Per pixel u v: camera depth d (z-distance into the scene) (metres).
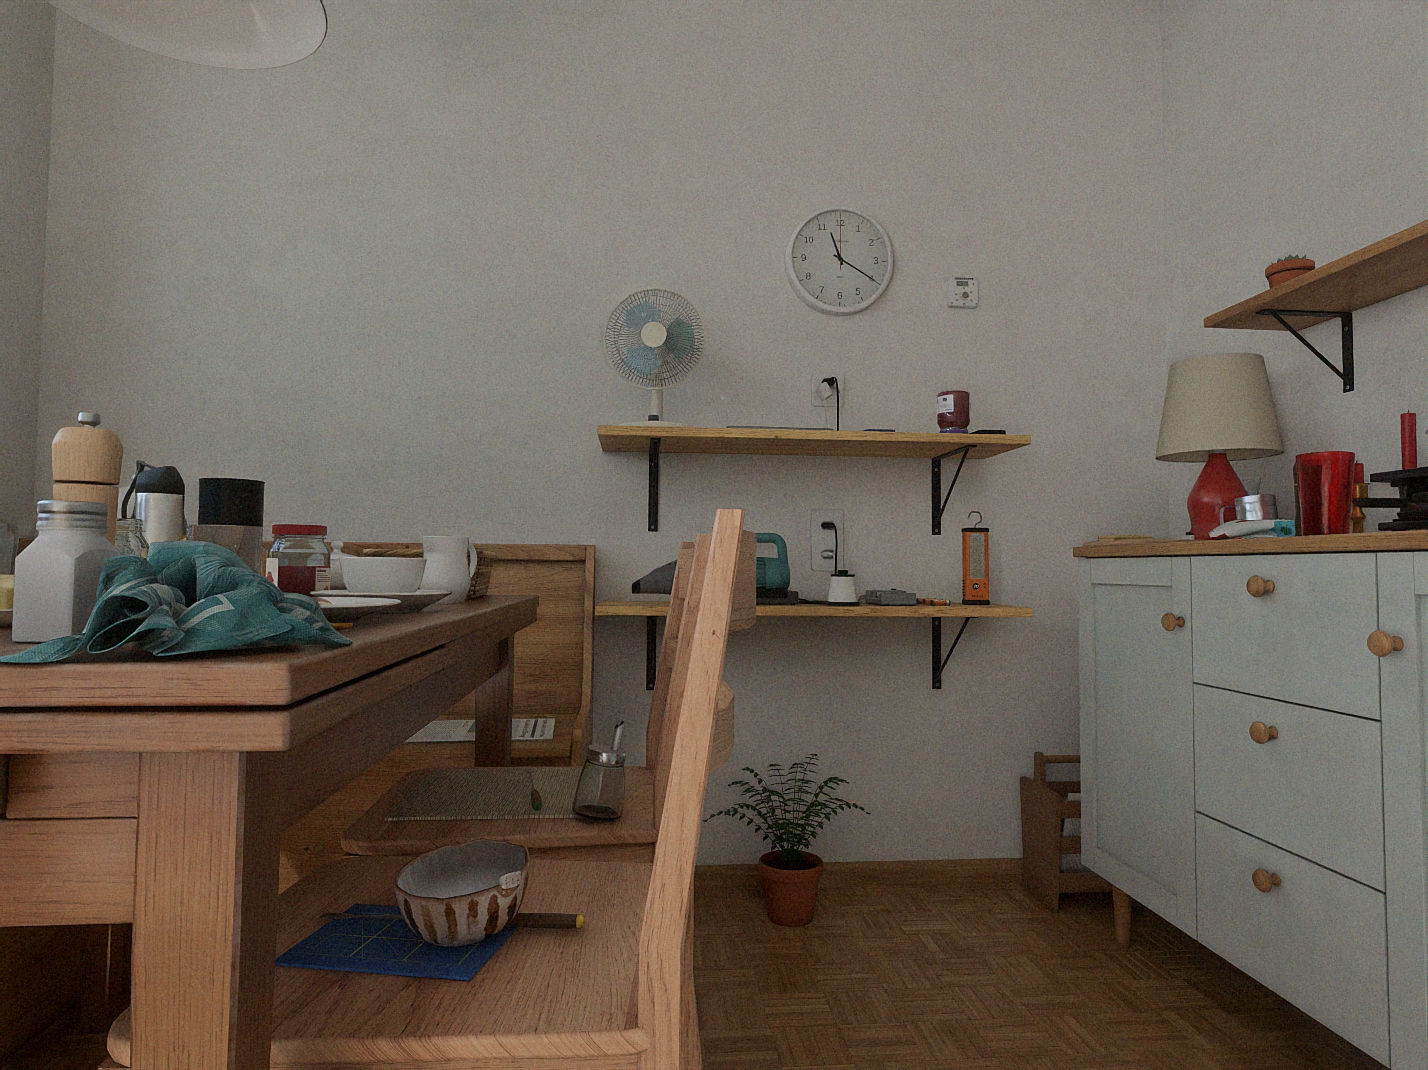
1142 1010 1.584
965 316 2.296
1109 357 2.328
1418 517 1.215
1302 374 1.861
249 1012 0.522
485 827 1.139
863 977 1.703
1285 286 1.617
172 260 2.115
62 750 0.463
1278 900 1.335
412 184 2.178
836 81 2.293
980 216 2.312
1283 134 1.925
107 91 2.120
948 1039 1.481
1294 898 1.302
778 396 2.239
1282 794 1.329
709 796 2.176
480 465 2.161
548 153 2.213
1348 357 1.735
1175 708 1.596
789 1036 1.486
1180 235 2.289
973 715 2.248
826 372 2.254
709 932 1.908
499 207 2.195
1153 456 2.327
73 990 1.561
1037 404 2.303
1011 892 2.160
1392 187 1.643
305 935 0.802
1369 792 1.172
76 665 0.466
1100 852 1.847
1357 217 1.723
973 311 2.298
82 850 0.515
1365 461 1.696
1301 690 1.294
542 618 2.108
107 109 2.118
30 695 0.462
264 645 0.525
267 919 0.544
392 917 0.830
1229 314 1.770
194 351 2.110
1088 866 1.895
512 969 0.738
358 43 2.181
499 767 1.481
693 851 0.652
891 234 2.287
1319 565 1.263
